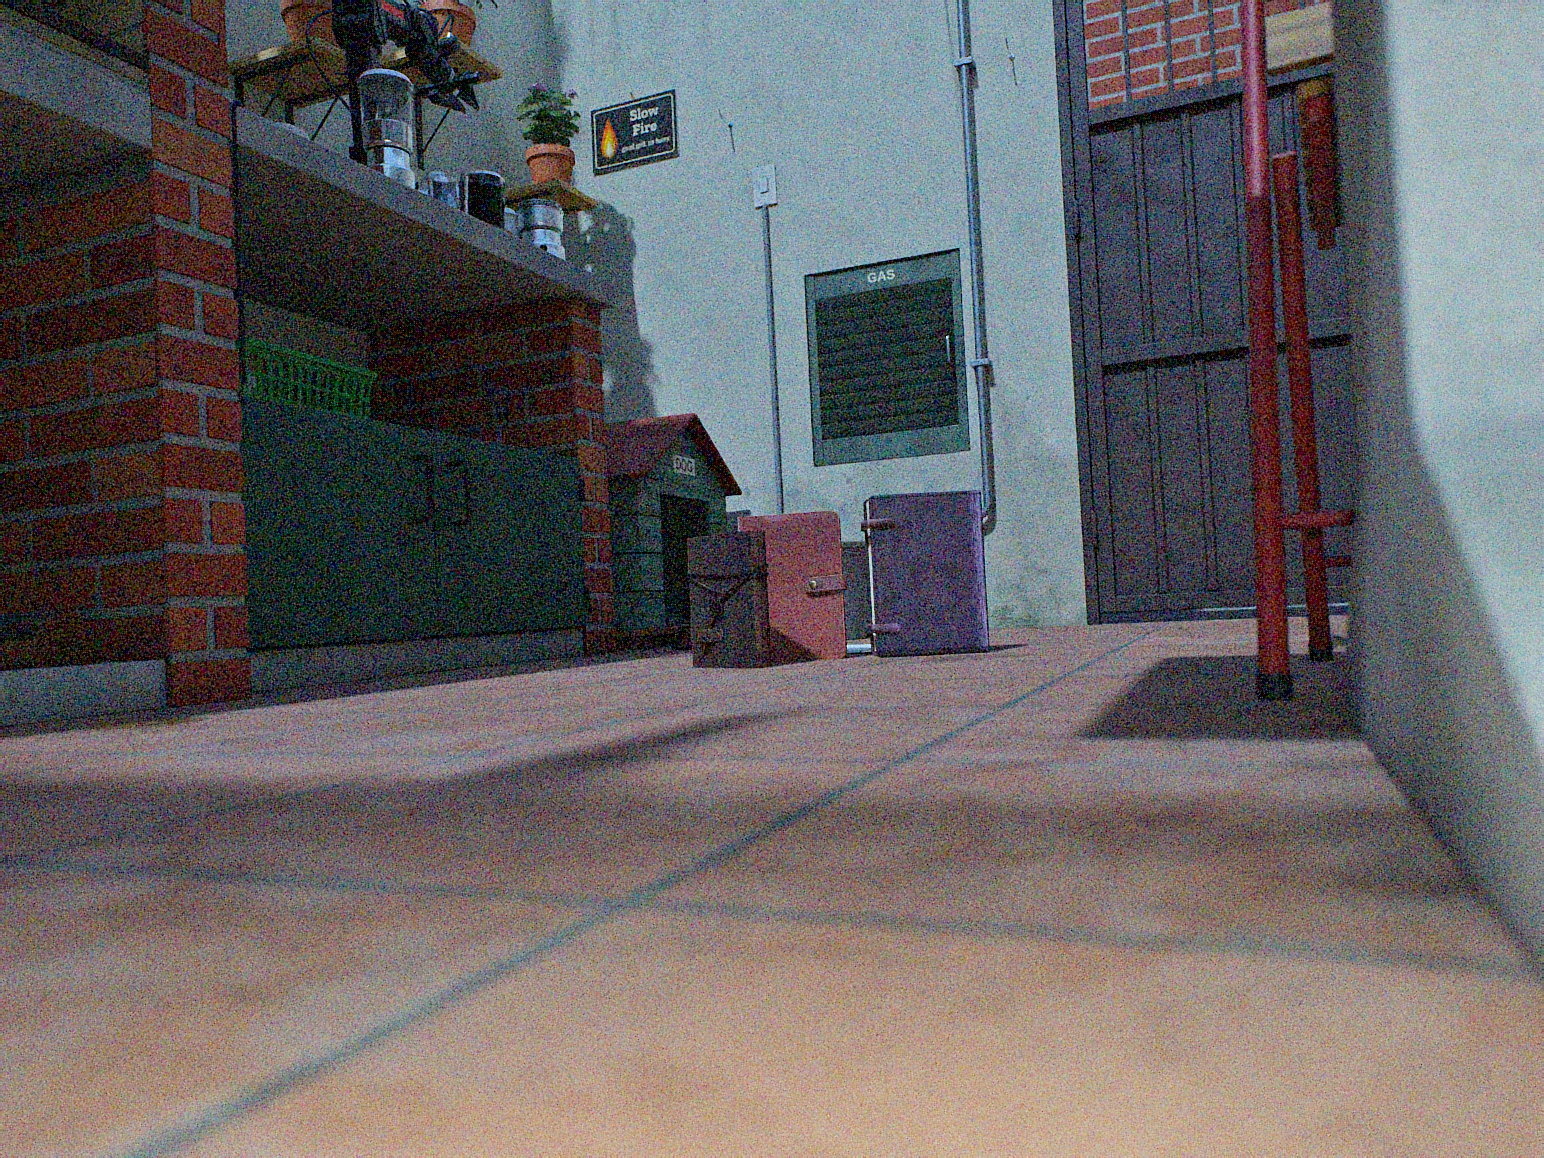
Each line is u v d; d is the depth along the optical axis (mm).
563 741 799
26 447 1507
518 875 391
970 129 2947
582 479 2458
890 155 3074
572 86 3488
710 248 3293
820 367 3171
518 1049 233
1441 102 365
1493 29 359
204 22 1492
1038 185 2913
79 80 1323
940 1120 193
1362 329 495
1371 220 443
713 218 3289
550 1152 188
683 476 2932
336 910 355
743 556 1633
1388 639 470
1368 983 248
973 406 2977
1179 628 2328
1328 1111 189
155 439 1407
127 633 1422
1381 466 458
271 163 1704
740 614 1640
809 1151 184
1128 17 4024
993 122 2961
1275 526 894
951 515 1734
